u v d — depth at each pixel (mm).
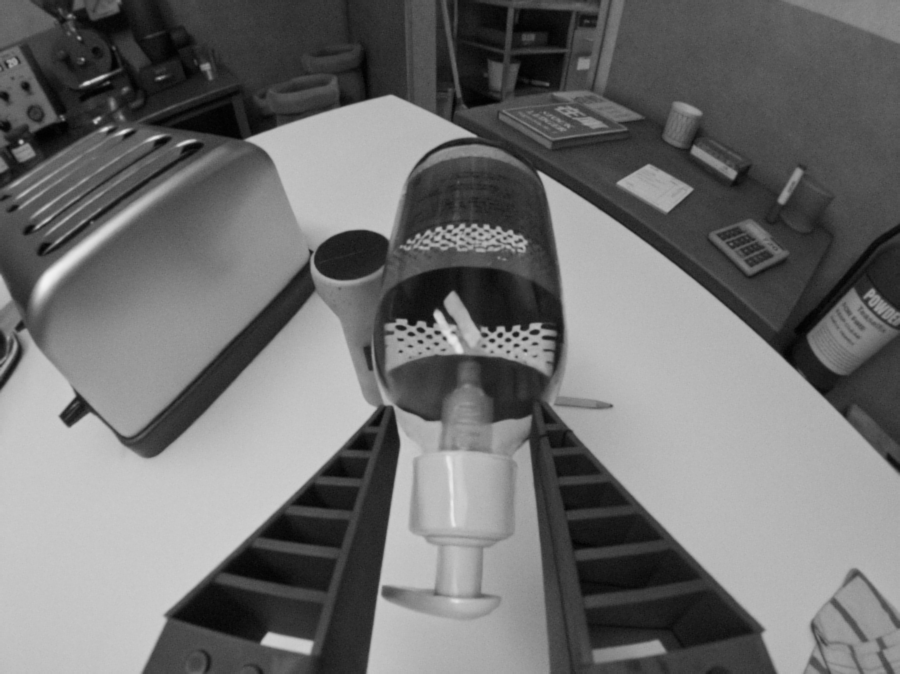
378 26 1616
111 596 204
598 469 79
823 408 303
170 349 254
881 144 447
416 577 235
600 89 944
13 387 308
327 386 323
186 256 238
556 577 64
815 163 574
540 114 759
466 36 2219
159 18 1151
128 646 185
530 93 2284
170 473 269
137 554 227
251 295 311
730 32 576
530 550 246
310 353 343
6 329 186
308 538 77
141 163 236
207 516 251
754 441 287
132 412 244
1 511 227
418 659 202
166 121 1158
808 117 541
